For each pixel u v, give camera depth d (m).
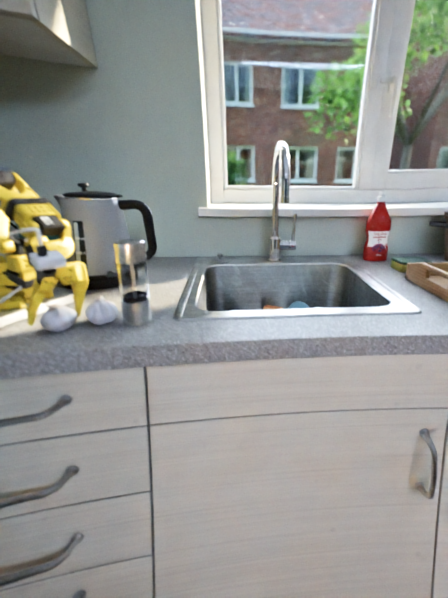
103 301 0.638
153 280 0.901
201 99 1.032
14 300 0.670
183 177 1.086
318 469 0.732
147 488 0.693
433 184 1.374
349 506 0.767
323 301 1.122
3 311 0.661
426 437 0.721
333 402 0.691
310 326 0.643
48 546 0.698
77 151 1.036
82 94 0.999
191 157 1.072
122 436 0.655
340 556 0.799
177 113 1.035
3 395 0.605
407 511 0.787
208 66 1.161
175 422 0.664
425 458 0.753
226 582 0.780
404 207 1.179
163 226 1.121
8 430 0.624
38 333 0.613
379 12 1.181
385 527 0.792
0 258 0.725
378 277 0.957
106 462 0.666
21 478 0.652
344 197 1.335
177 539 0.735
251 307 1.097
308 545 0.782
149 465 0.682
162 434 0.665
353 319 0.678
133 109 1.021
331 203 1.406
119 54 0.983
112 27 0.967
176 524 0.725
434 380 0.702
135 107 1.020
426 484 0.772
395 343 0.621
